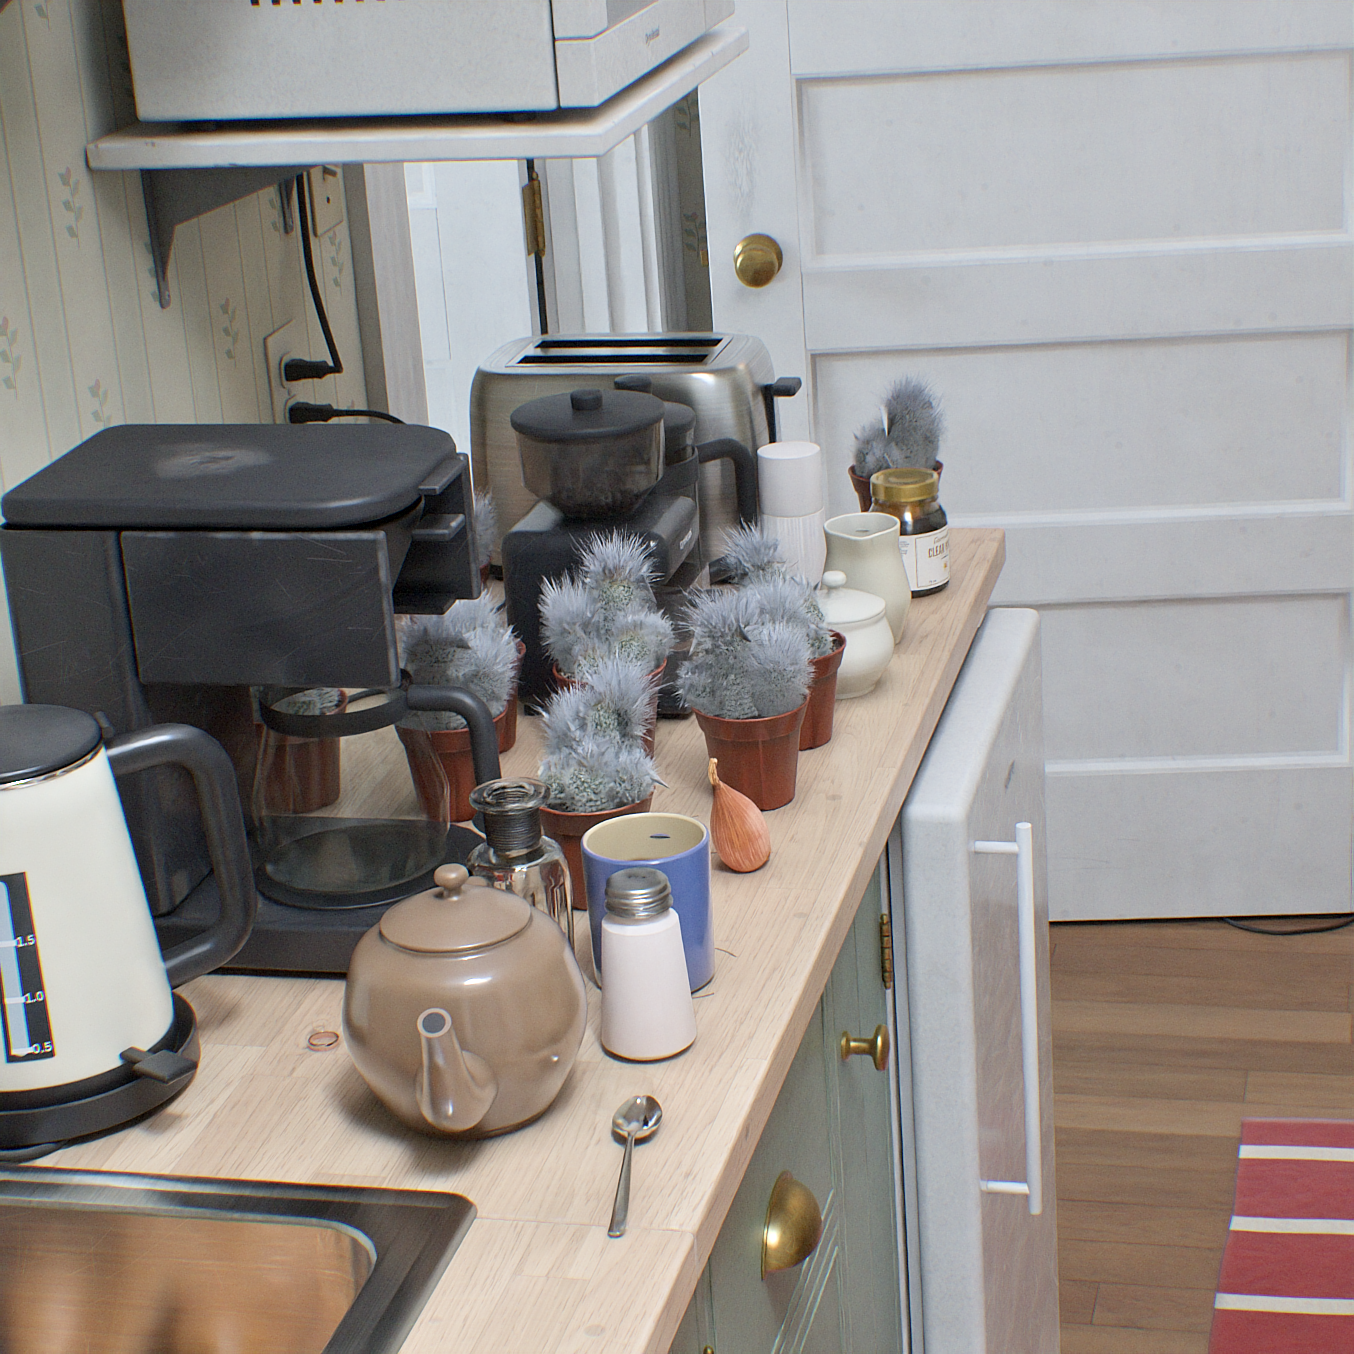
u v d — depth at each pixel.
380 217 2.801
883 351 3.758
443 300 3.846
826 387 3.787
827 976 1.927
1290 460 3.773
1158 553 3.818
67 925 1.691
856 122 3.667
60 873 1.684
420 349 2.913
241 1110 1.745
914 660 2.391
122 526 1.832
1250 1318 3.083
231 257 2.497
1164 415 3.766
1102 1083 3.590
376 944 1.683
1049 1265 2.848
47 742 1.691
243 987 1.902
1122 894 3.986
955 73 3.634
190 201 2.328
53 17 2.167
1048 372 3.758
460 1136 1.690
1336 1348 3.021
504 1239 1.587
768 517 2.511
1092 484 3.804
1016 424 3.784
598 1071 1.761
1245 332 3.711
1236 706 3.893
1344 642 3.848
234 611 1.821
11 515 1.834
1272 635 3.856
